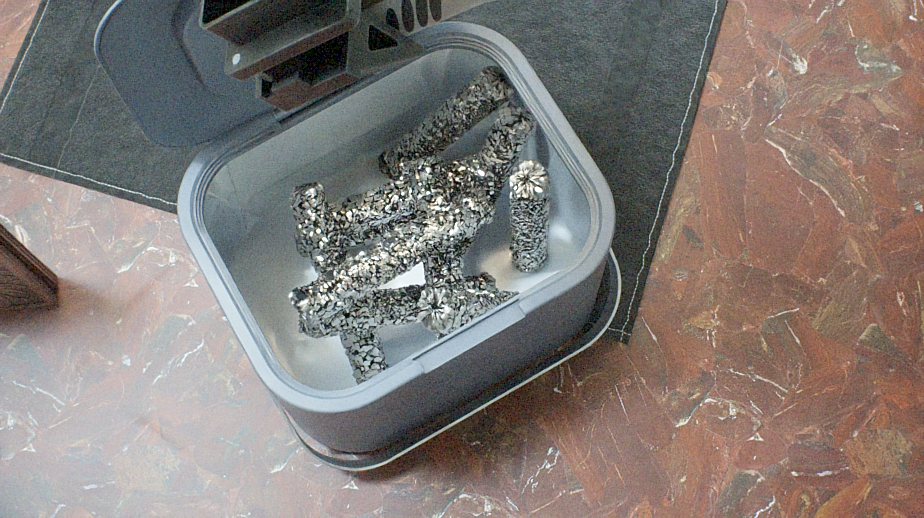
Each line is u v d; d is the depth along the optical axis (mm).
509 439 910
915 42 994
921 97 980
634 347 927
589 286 809
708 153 970
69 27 1008
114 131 980
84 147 977
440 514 896
